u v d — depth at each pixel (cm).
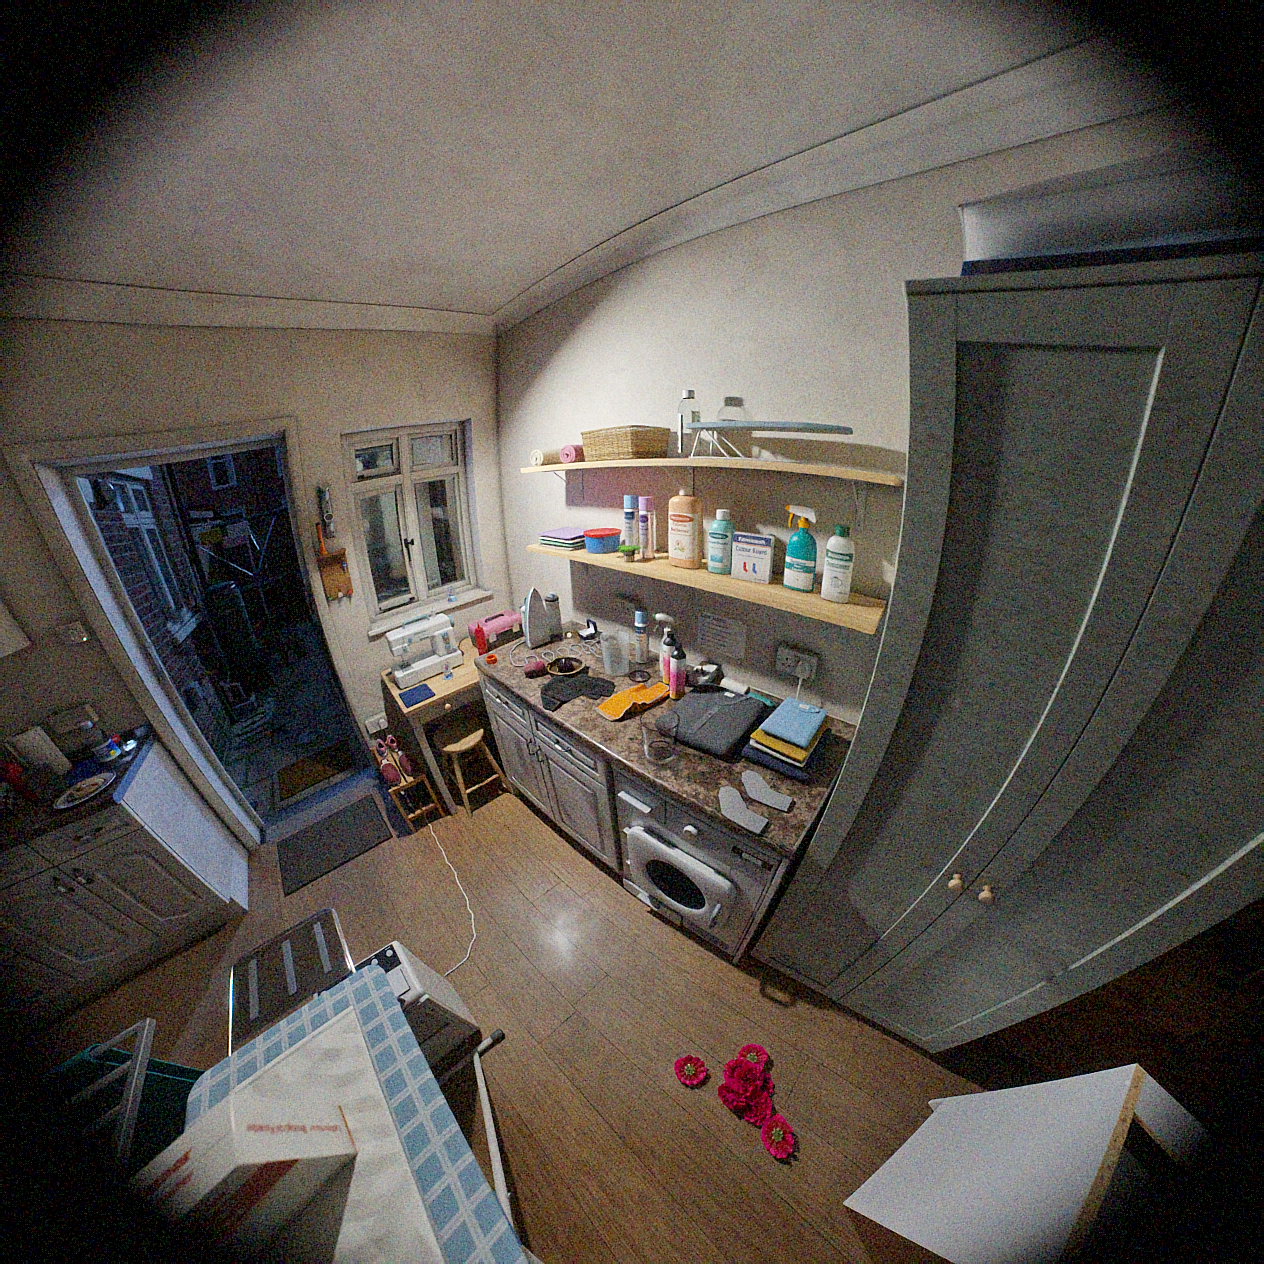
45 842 45.2
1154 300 16.5
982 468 37.2
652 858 114.8
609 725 124.8
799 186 63.8
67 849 49.6
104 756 65.8
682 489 120.2
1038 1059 49.1
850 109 40.7
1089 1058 39.9
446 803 180.9
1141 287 16.8
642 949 121.3
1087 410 25.2
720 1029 88.0
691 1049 82.1
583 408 155.0
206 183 37.0
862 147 48.6
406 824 172.0
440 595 219.5
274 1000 35.0
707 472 127.8
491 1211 18.9
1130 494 24.2
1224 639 20.0
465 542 223.9
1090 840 34.2
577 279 127.8
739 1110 63.1
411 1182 19.8
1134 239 17.4
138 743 82.5
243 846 125.0
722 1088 67.3
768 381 101.0
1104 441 24.9
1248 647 18.3
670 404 127.1
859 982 77.0
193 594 214.9
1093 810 33.7
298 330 101.7
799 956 92.9
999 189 39.5
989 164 38.2
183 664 169.6
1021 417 31.0
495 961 110.6
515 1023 88.2
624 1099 67.5
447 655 186.6
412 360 149.1
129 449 68.7
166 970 67.6
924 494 44.0
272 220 53.5
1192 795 23.7
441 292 123.7
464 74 34.1
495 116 44.2
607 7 26.2
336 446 136.4
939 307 31.8
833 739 112.4
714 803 92.8
